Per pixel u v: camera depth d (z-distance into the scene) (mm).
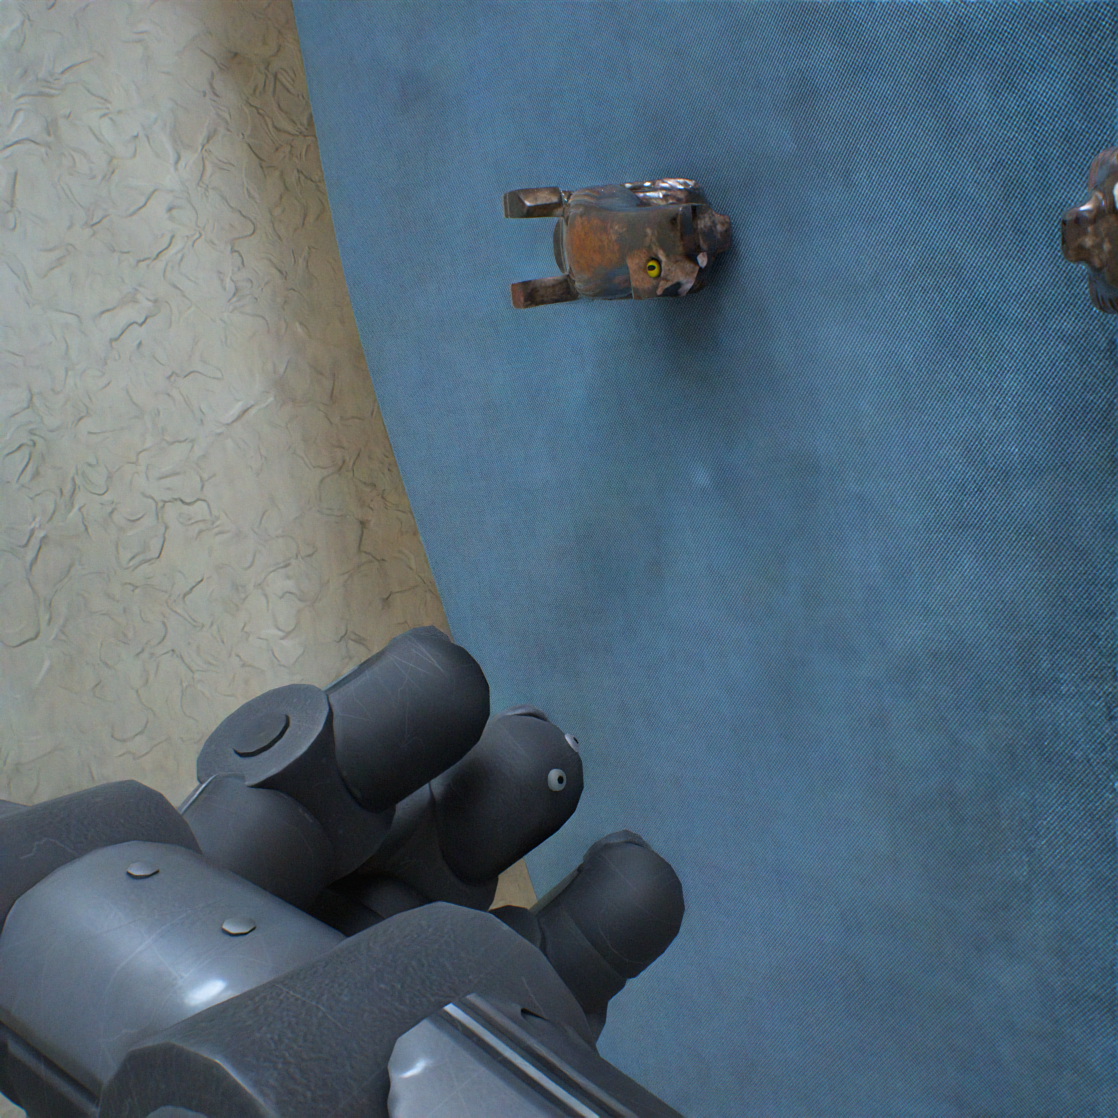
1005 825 223
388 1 324
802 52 226
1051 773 214
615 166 269
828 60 222
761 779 270
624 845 162
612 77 265
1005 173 200
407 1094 70
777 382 245
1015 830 222
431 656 139
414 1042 72
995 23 197
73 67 450
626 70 261
